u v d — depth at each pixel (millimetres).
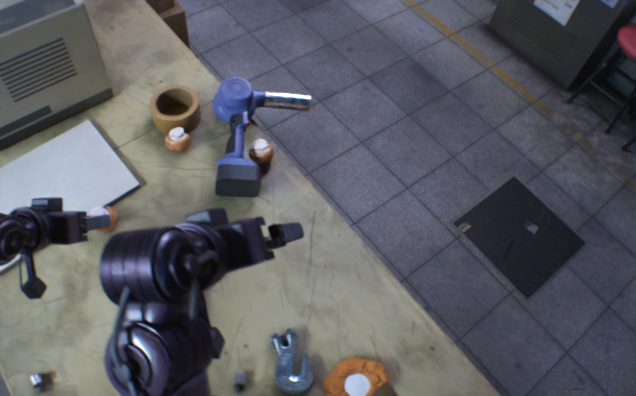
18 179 913
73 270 839
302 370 767
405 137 2264
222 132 1024
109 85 1023
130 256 388
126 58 1120
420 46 2615
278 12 2673
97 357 765
